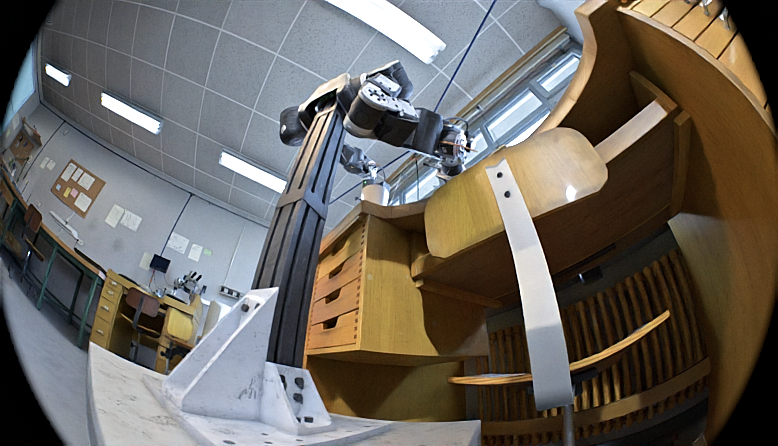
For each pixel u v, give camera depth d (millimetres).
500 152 397
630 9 143
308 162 419
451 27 1410
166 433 65
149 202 2216
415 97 1911
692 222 267
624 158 268
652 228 404
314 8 1289
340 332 507
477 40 1469
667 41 104
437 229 439
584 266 567
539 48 1311
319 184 403
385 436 210
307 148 454
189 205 2636
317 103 588
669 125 193
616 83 284
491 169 395
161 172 2469
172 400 112
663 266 489
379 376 728
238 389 166
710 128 102
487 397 876
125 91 1403
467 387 1128
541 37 1341
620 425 345
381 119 453
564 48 1339
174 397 114
